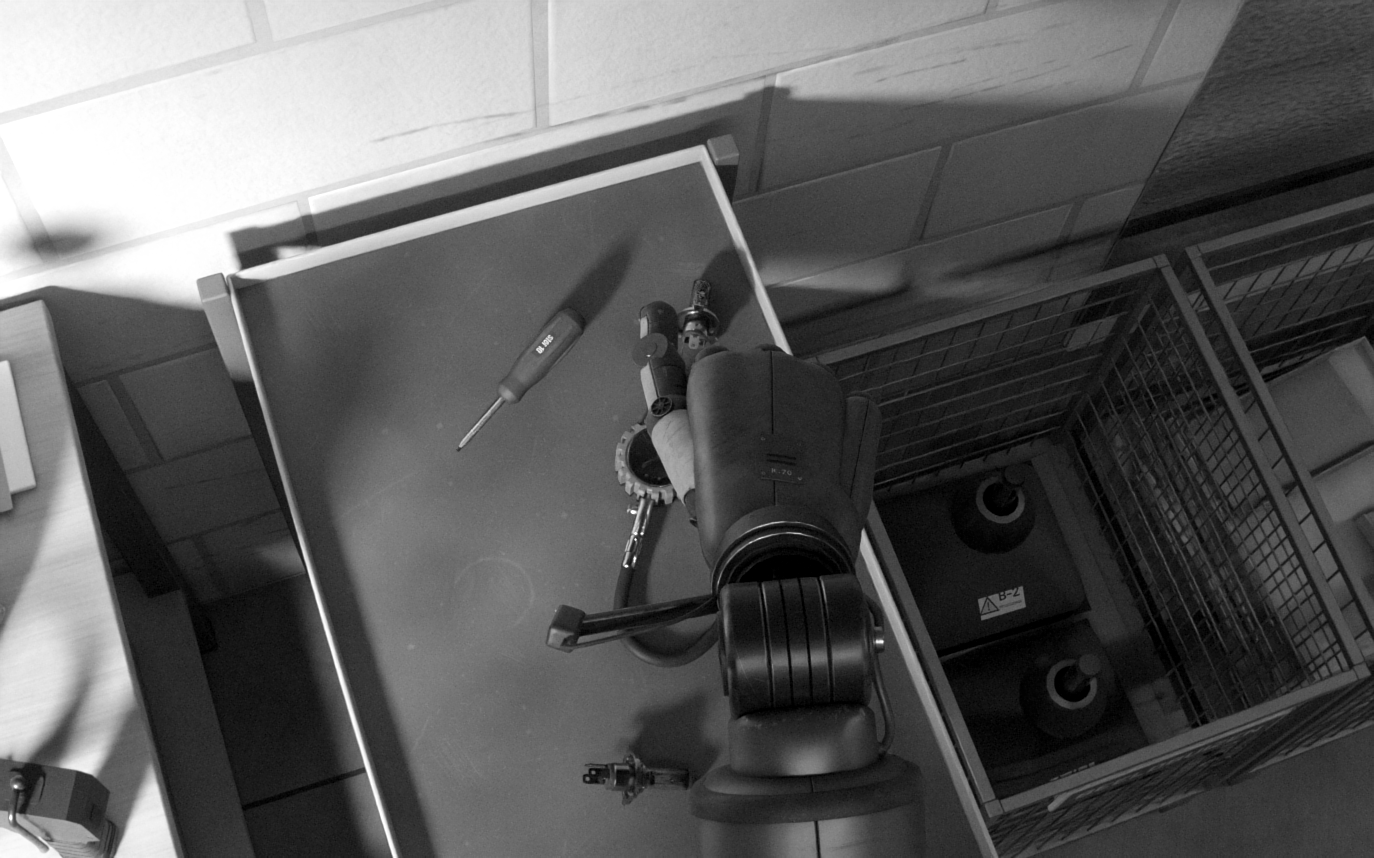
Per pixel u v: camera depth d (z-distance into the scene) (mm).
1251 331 2676
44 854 1397
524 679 1493
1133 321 2164
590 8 1522
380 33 1454
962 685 2213
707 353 1273
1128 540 2447
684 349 1622
